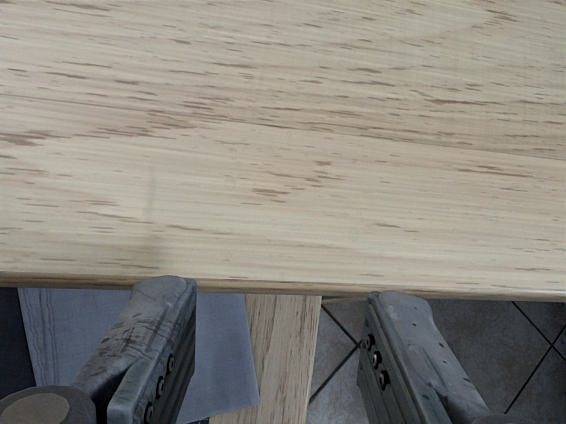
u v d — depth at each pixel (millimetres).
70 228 141
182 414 402
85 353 395
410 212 171
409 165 175
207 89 161
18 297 395
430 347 86
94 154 147
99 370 74
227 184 156
